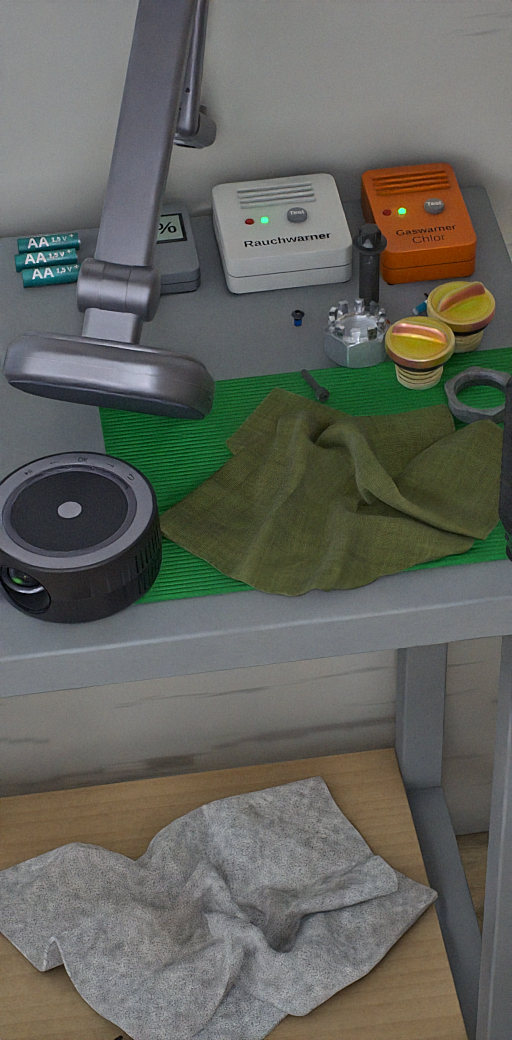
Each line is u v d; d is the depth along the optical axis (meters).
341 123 2.173
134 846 2.561
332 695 2.640
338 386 2.039
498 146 2.212
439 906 2.526
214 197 2.158
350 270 2.127
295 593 1.879
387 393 2.032
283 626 1.866
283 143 2.178
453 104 2.176
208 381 1.940
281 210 2.143
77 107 2.124
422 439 1.974
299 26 2.103
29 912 2.499
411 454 1.970
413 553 1.893
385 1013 2.415
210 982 2.410
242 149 2.176
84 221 2.201
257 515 1.930
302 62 2.127
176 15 1.952
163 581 1.893
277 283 2.121
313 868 2.524
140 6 1.957
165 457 1.986
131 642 1.856
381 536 1.903
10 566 1.840
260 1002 2.422
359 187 2.219
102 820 2.585
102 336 1.931
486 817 2.804
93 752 2.645
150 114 1.945
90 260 1.936
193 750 2.665
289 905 2.475
